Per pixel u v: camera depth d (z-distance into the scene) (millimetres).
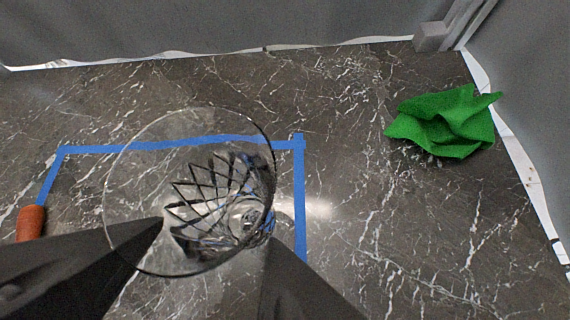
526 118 304
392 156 329
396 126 346
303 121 369
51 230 333
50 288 54
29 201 357
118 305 282
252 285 276
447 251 271
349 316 62
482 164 311
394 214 295
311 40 434
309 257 283
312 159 339
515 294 247
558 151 273
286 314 62
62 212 343
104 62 585
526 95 297
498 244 269
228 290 277
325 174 327
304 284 73
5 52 468
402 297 256
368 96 378
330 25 398
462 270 262
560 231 264
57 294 56
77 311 63
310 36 426
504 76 335
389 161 326
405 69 394
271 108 387
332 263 278
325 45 436
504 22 331
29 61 489
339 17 386
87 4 374
